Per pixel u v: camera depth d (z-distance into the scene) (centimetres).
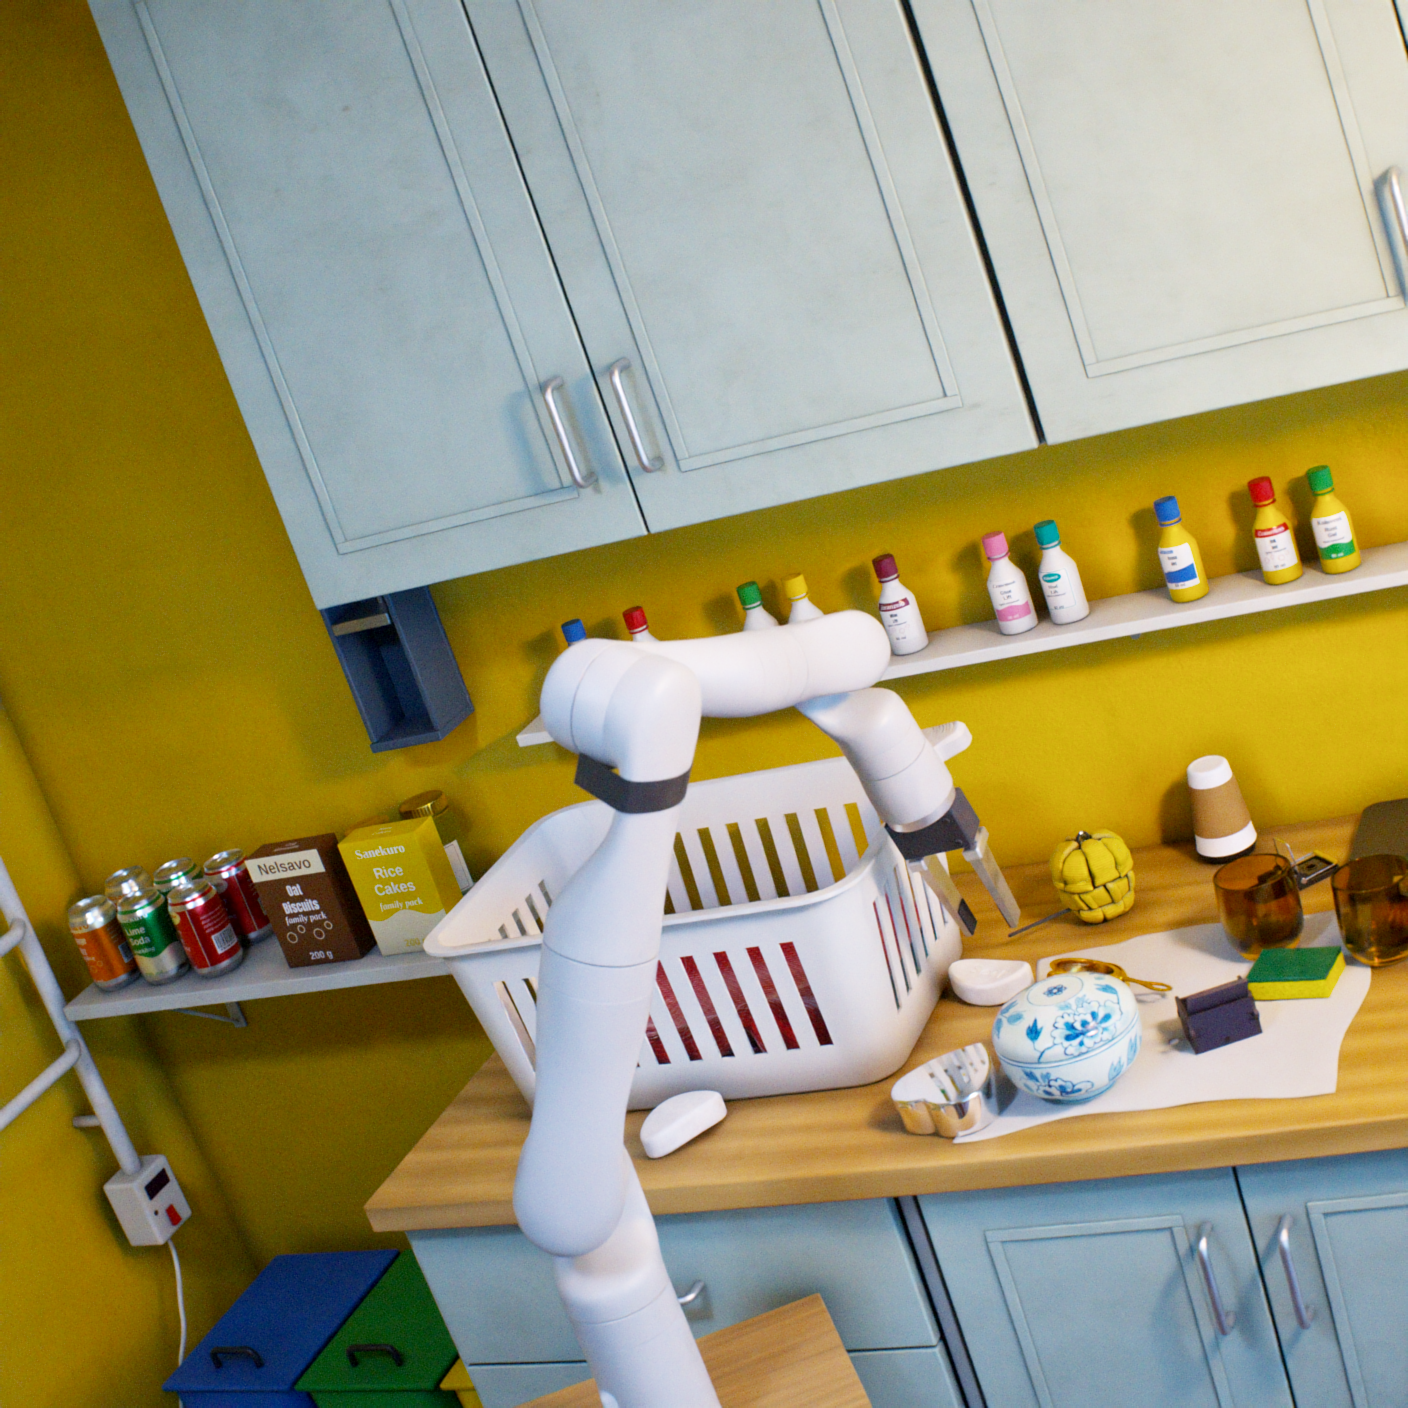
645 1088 230.9
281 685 288.3
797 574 250.4
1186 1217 199.1
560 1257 194.0
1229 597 230.2
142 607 291.6
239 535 281.5
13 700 306.3
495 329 220.9
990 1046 221.3
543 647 271.8
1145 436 234.7
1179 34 186.1
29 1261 293.2
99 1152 308.8
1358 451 226.9
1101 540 241.0
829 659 195.6
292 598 282.3
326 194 221.7
